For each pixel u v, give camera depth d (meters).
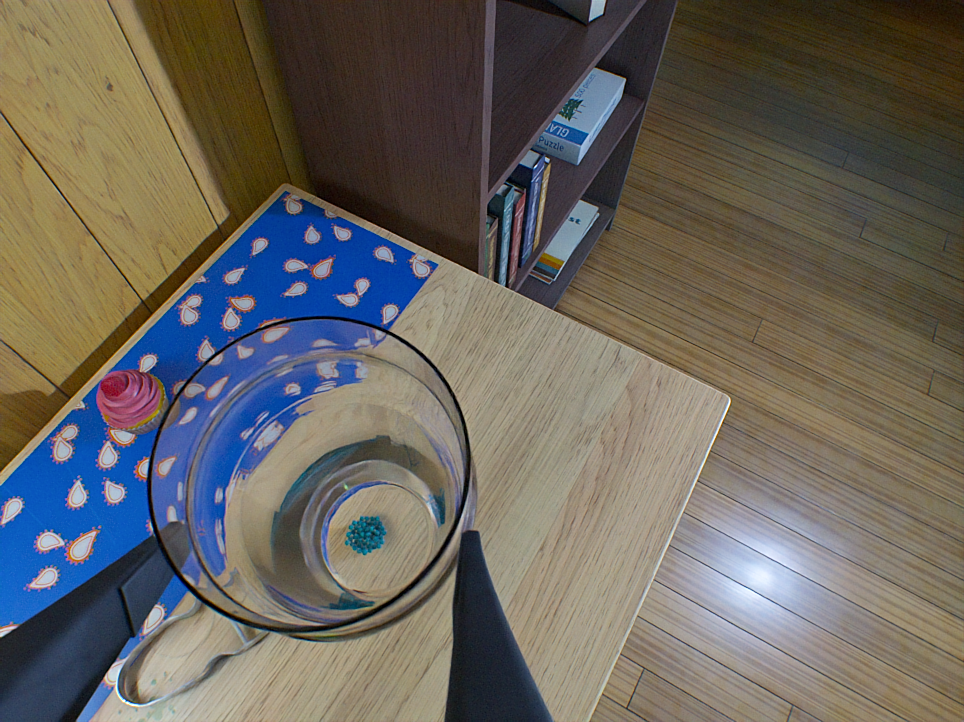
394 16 0.604
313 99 0.769
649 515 0.627
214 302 0.740
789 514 1.381
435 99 0.663
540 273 1.552
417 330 0.726
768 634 1.262
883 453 1.452
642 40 1.276
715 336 1.599
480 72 0.604
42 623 0.128
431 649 0.566
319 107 0.775
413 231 0.882
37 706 0.116
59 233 0.612
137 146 0.645
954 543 1.352
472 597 0.138
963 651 1.247
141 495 0.628
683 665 1.235
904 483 1.418
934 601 1.294
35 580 0.587
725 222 1.781
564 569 0.601
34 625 0.128
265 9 0.688
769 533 1.361
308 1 0.646
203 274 0.760
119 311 0.727
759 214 1.798
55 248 0.615
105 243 0.666
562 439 0.664
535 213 1.067
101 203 0.639
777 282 1.683
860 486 1.413
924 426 1.486
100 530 0.611
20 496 0.626
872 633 1.263
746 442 1.462
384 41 0.636
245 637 0.560
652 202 1.813
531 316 0.737
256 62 0.735
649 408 0.683
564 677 0.556
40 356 0.657
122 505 0.623
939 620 1.276
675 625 1.270
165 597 0.582
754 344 1.589
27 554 0.598
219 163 0.760
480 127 0.661
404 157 0.765
